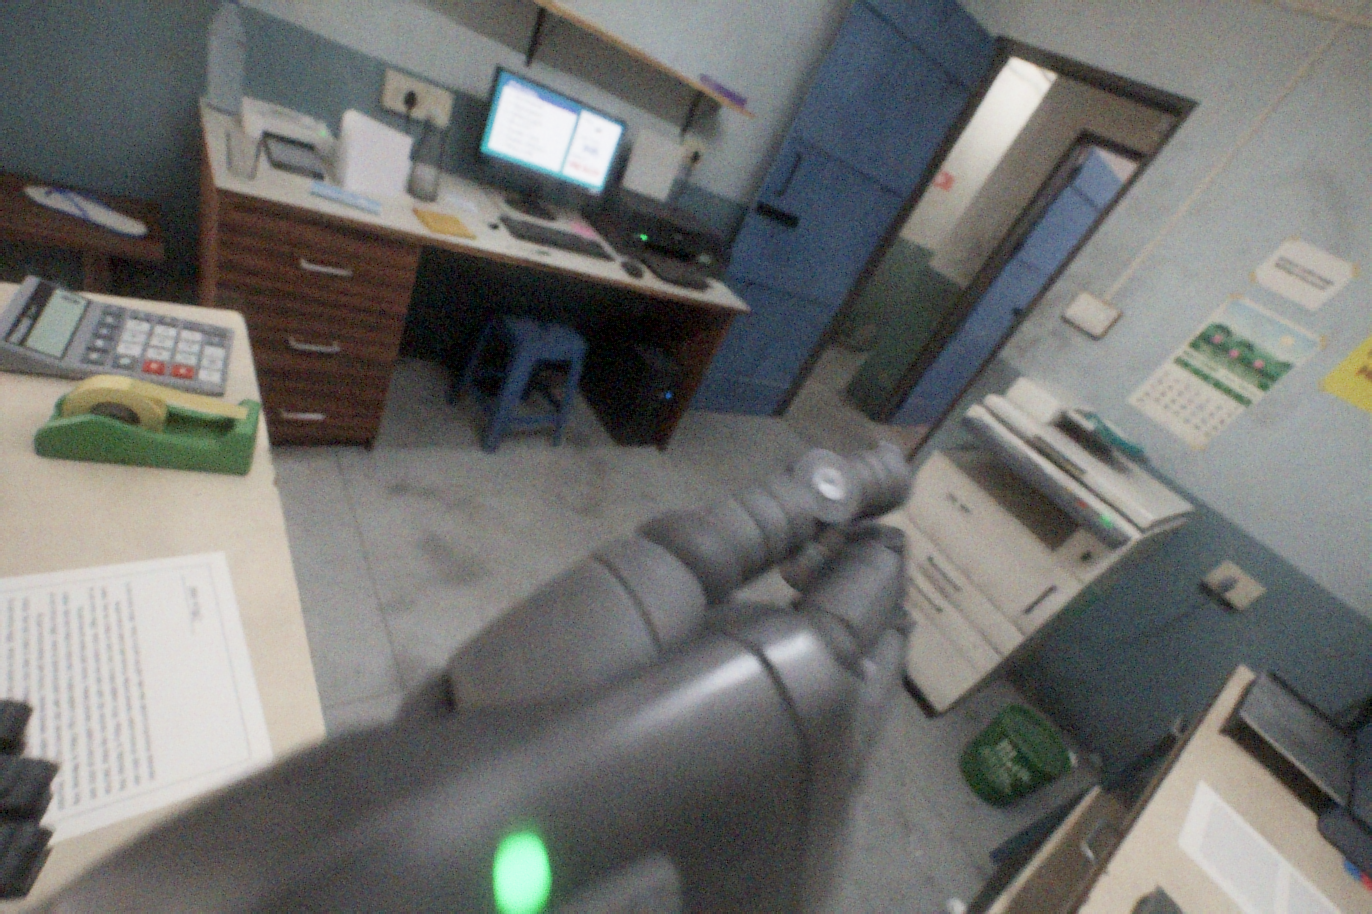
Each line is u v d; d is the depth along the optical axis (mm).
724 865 84
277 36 1631
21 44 1418
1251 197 2044
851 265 3072
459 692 83
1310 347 1944
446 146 2012
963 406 2763
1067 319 2451
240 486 597
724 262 2418
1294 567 1976
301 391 1689
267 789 68
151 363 641
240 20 1576
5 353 567
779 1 2261
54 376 596
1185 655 2184
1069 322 2446
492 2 1821
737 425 3336
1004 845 1769
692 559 106
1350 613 1886
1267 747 1152
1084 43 2399
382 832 64
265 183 1381
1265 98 2017
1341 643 1900
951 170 4933
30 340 585
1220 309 2105
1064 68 2461
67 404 527
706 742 83
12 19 1388
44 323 609
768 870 91
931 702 2117
